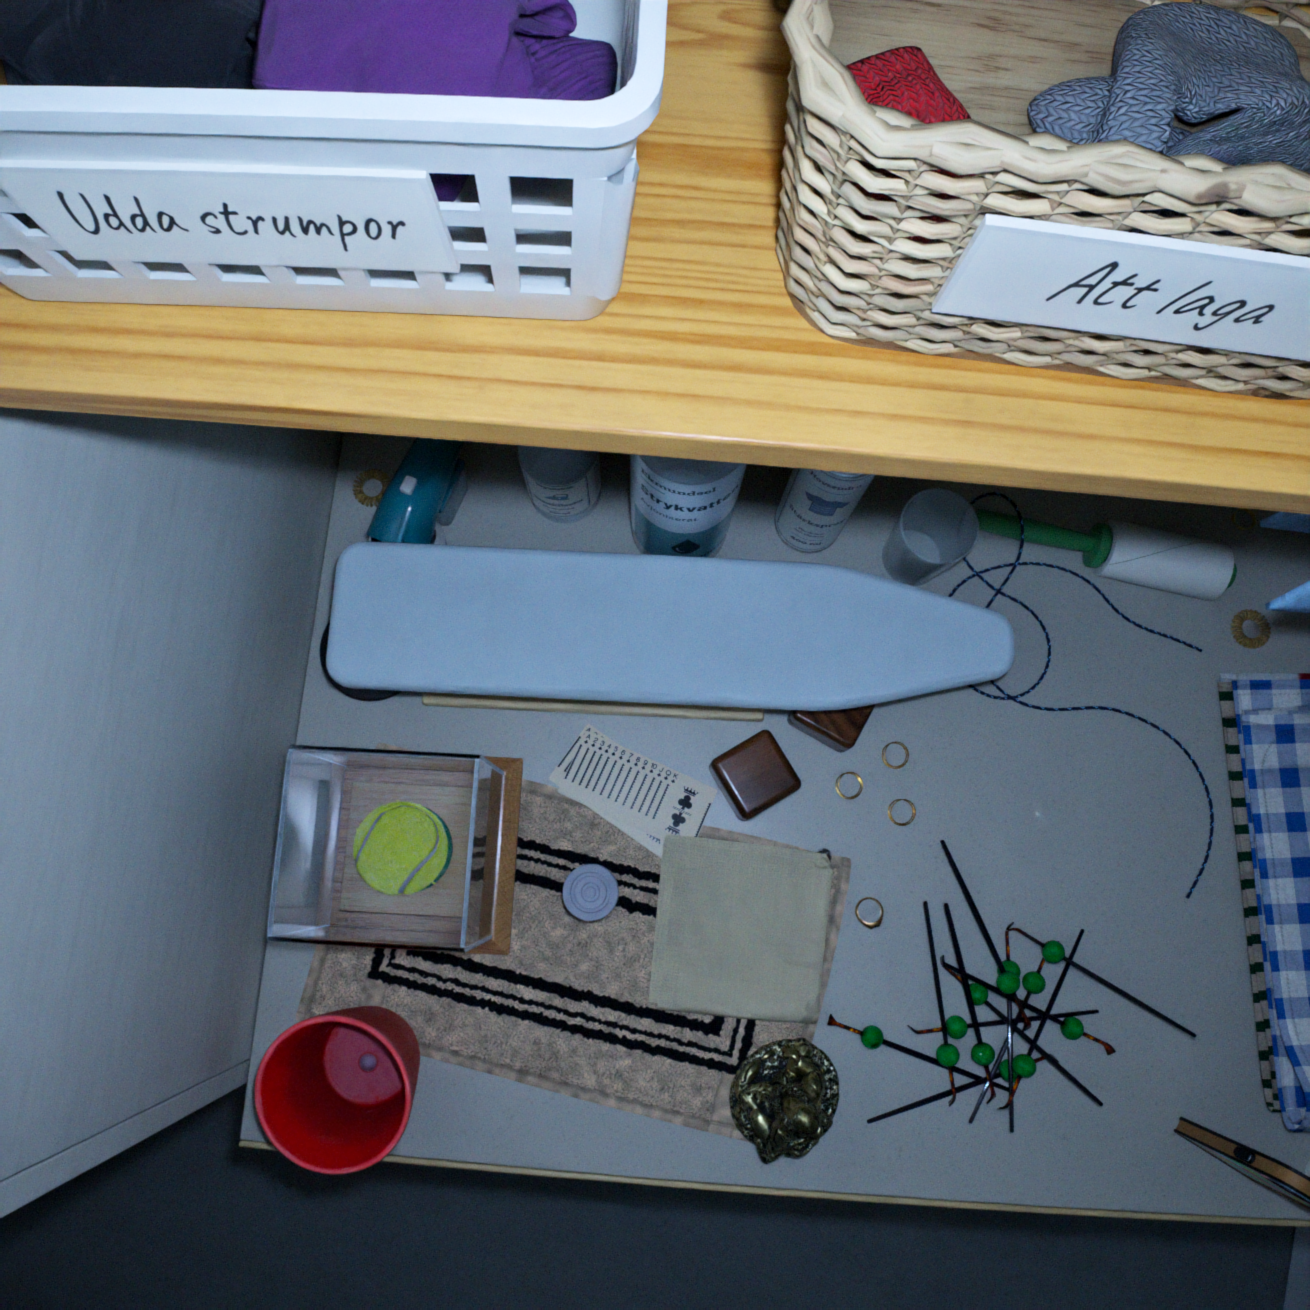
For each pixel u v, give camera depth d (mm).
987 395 355
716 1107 770
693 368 356
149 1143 1591
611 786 816
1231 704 829
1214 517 877
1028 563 863
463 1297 1552
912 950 799
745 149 374
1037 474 355
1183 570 820
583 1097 770
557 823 812
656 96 241
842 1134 771
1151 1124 774
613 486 875
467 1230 1572
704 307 360
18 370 353
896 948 799
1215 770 831
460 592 732
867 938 801
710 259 364
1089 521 874
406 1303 1549
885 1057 782
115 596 531
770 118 377
